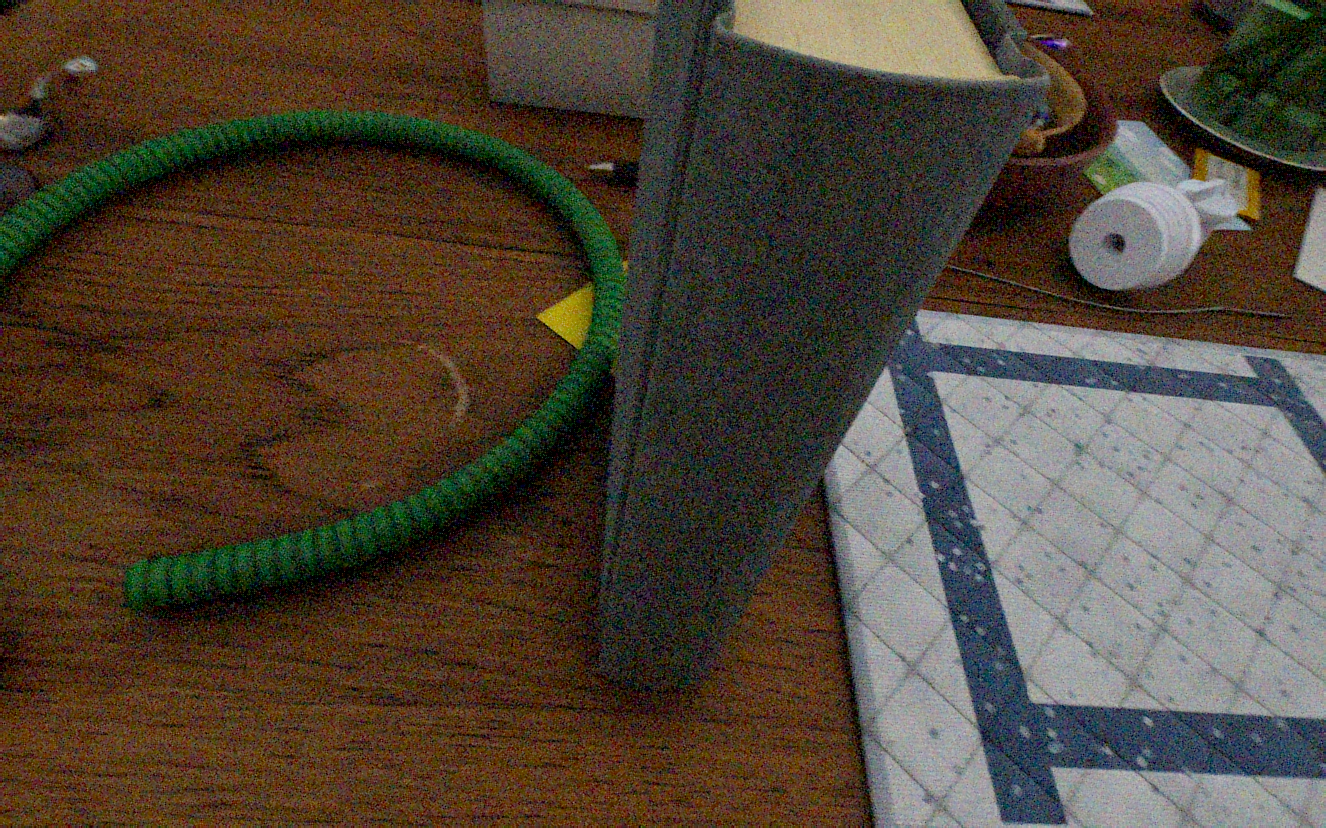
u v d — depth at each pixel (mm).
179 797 207
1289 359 408
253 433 287
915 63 82
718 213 89
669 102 121
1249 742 259
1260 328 431
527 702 237
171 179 378
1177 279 451
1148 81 652
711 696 246
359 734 224
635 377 152
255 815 207
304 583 252
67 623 233
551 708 237
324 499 273
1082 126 487
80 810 202
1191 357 396
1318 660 284
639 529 157
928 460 322
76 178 343
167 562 232
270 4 512
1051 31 697
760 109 77
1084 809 236
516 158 406
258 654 234
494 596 259
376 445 292
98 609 237
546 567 268
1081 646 274
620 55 449
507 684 240
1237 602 297
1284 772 253
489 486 269
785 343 103
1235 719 263
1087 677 266
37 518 253
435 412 306
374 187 397
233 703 224
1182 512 323
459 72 490
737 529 150
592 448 306
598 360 314
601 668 240
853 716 249
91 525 254
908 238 89
